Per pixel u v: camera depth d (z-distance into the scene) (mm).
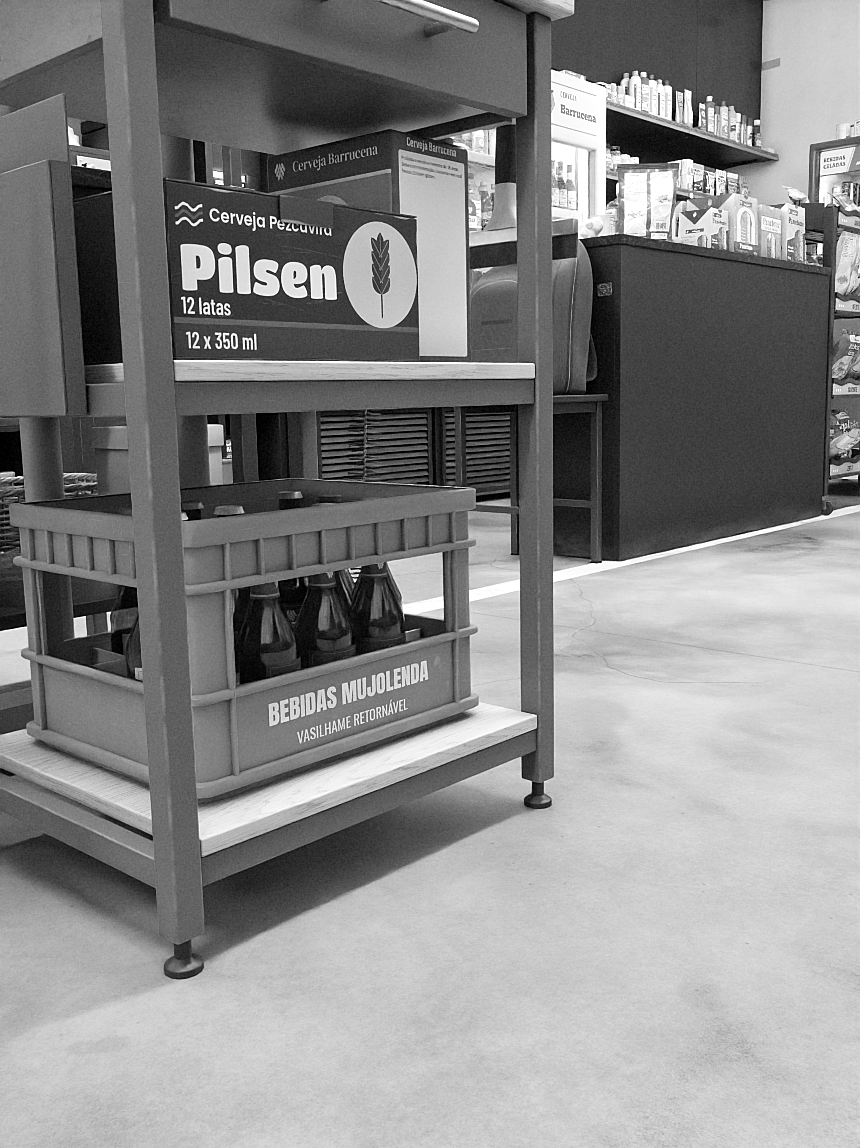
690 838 1145
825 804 1230
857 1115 705
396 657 1119
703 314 3204
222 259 880
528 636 1211
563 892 1028
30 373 882
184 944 894
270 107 1087
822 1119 702
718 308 3265
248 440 1620
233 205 883
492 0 1055
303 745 1036
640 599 2455
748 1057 769
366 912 997
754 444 3509
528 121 1125
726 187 6812
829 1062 761
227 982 882
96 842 954
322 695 1048
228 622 952
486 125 1147
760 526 3591
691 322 3158
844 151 6165
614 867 1080
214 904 1019
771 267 3488
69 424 3289
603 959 906
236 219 887
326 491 1339
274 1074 761
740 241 3339
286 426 4049
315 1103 729
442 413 4459
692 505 3255
